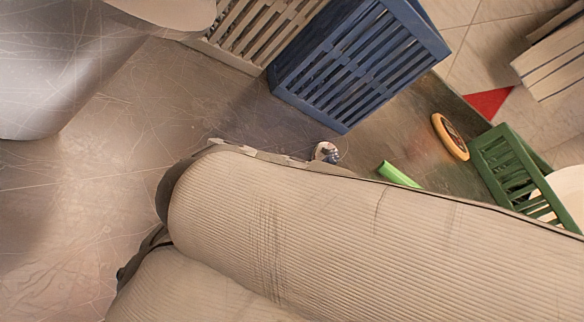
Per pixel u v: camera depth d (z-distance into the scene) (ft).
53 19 0.356
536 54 2.174
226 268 0.168
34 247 0.473
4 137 0.500
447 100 2.699
